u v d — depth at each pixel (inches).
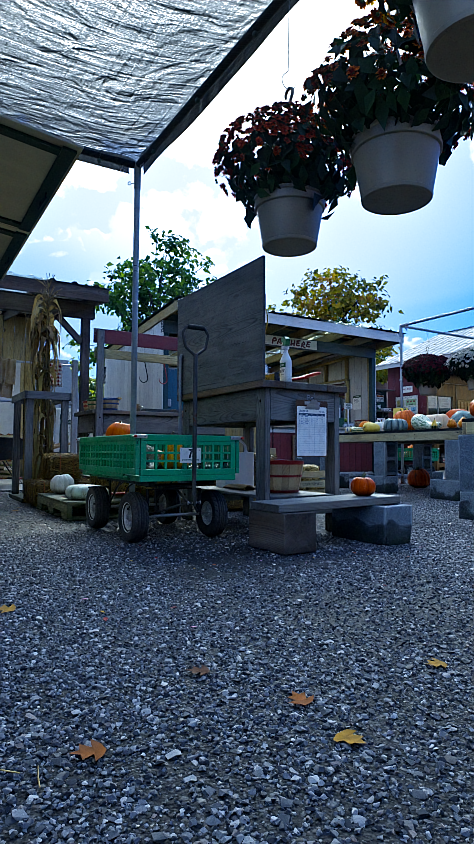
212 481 118.08
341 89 68.36
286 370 124.83
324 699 41.36
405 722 38.20
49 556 98.05
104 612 63.27
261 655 50.46
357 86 66.53
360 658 49.66
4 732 36.18
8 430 388.36
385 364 573.48
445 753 34.19
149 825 27.44
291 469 129.86
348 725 37.78
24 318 397.42
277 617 61.77
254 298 122.94
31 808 28.64
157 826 27.37
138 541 111.11
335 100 69.57
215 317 137.93
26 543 111.47
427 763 33.09
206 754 33.74
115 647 52.71
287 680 45.29
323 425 126.72
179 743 35.33
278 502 105.55
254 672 46.71
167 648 52.56
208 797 29.74
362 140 70.27
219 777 31.47
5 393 285.15
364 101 66.89
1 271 178.22
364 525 114.55
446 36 45.08
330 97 69.33
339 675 46.23
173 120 134.68
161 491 141.68
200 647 52.89
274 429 373.01
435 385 314.39
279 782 31.15
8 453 289.59
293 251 94.53
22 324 396.53
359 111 68.82
